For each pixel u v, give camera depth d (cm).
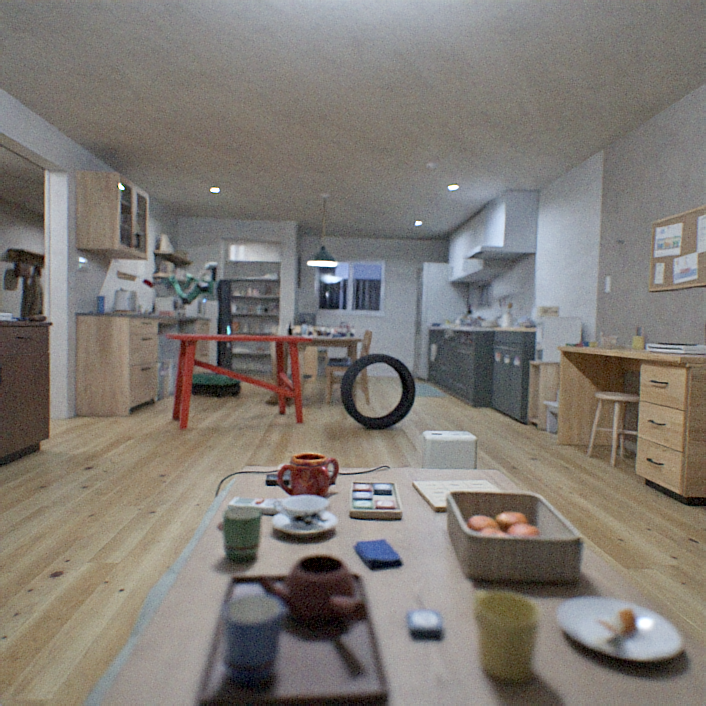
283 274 780.0
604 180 436.9
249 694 60.2
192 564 93.5
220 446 366.5
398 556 95.9
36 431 329.0
